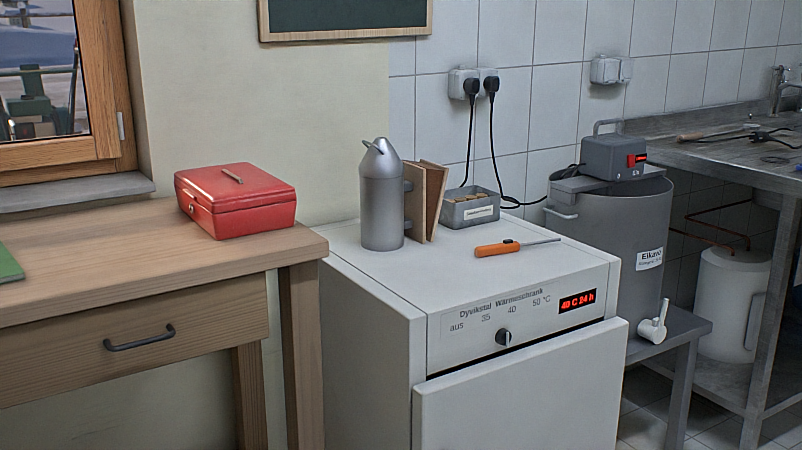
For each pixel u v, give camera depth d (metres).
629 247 1.858
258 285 1.280
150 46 1.484
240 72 1.601
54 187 1.516
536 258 1.585
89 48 1.514
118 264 1.206
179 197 1.470
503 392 1.430
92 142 1.567
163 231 1.364
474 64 1.939
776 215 2.971
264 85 1.639
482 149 2.034
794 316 2.667
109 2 1.531
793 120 2.660
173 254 1.250
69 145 1.544
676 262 2.683
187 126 1.570
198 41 1.534
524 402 1.473
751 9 2.515
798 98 2.744
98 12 1.505
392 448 1.450
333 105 1.746
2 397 1.097
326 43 1.692
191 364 1.729
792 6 2.639
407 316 1.314
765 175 1.905
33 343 1.100
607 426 1.654
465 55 1.915
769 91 2.706
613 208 1.827
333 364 1.630
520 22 1.984
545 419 1.525
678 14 2.320
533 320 1.483
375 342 1.434
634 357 1.884
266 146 1.681
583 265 1.546
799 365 2.328
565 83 2.136
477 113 1.989
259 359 1.731
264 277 1.283
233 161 1.648
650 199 1.828
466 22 1.888
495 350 1.446
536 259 1.579
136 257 1.236
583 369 1.548
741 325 2.295
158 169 1.561
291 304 1.351
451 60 1.895
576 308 1.546
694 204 2.645
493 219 1.818
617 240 1.852
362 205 1.616
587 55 2.153
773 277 1.947
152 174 1.557
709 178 2.651
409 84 1.846
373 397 1.484
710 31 2.428
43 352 1.112
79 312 1.125
